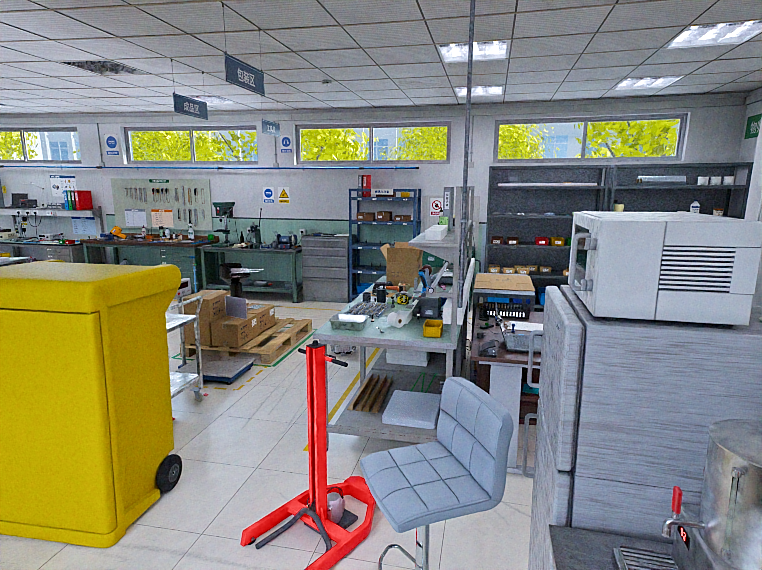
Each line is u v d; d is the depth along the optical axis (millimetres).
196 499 2810
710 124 6369
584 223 1464
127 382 2500
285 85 5671
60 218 8762
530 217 6568
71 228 8754
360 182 7135
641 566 1148
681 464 1272
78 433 2348
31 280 2299
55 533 2478
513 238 6826
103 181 8439
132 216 8404
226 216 7735
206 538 2506
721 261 1213
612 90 5983
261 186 7841
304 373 4655
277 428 3609
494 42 4044
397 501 1619
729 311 1212
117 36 3917
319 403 2360
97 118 8179
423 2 3106
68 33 3866
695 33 3858
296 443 3401
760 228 1165
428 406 3412
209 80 5459
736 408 1218
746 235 1174
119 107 7511
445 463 1824
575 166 6333
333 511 2518
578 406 1315
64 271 2528
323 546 2447
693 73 5144
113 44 4131
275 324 6041
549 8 3222
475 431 1729
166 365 2831
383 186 7417
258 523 2483
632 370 1253
